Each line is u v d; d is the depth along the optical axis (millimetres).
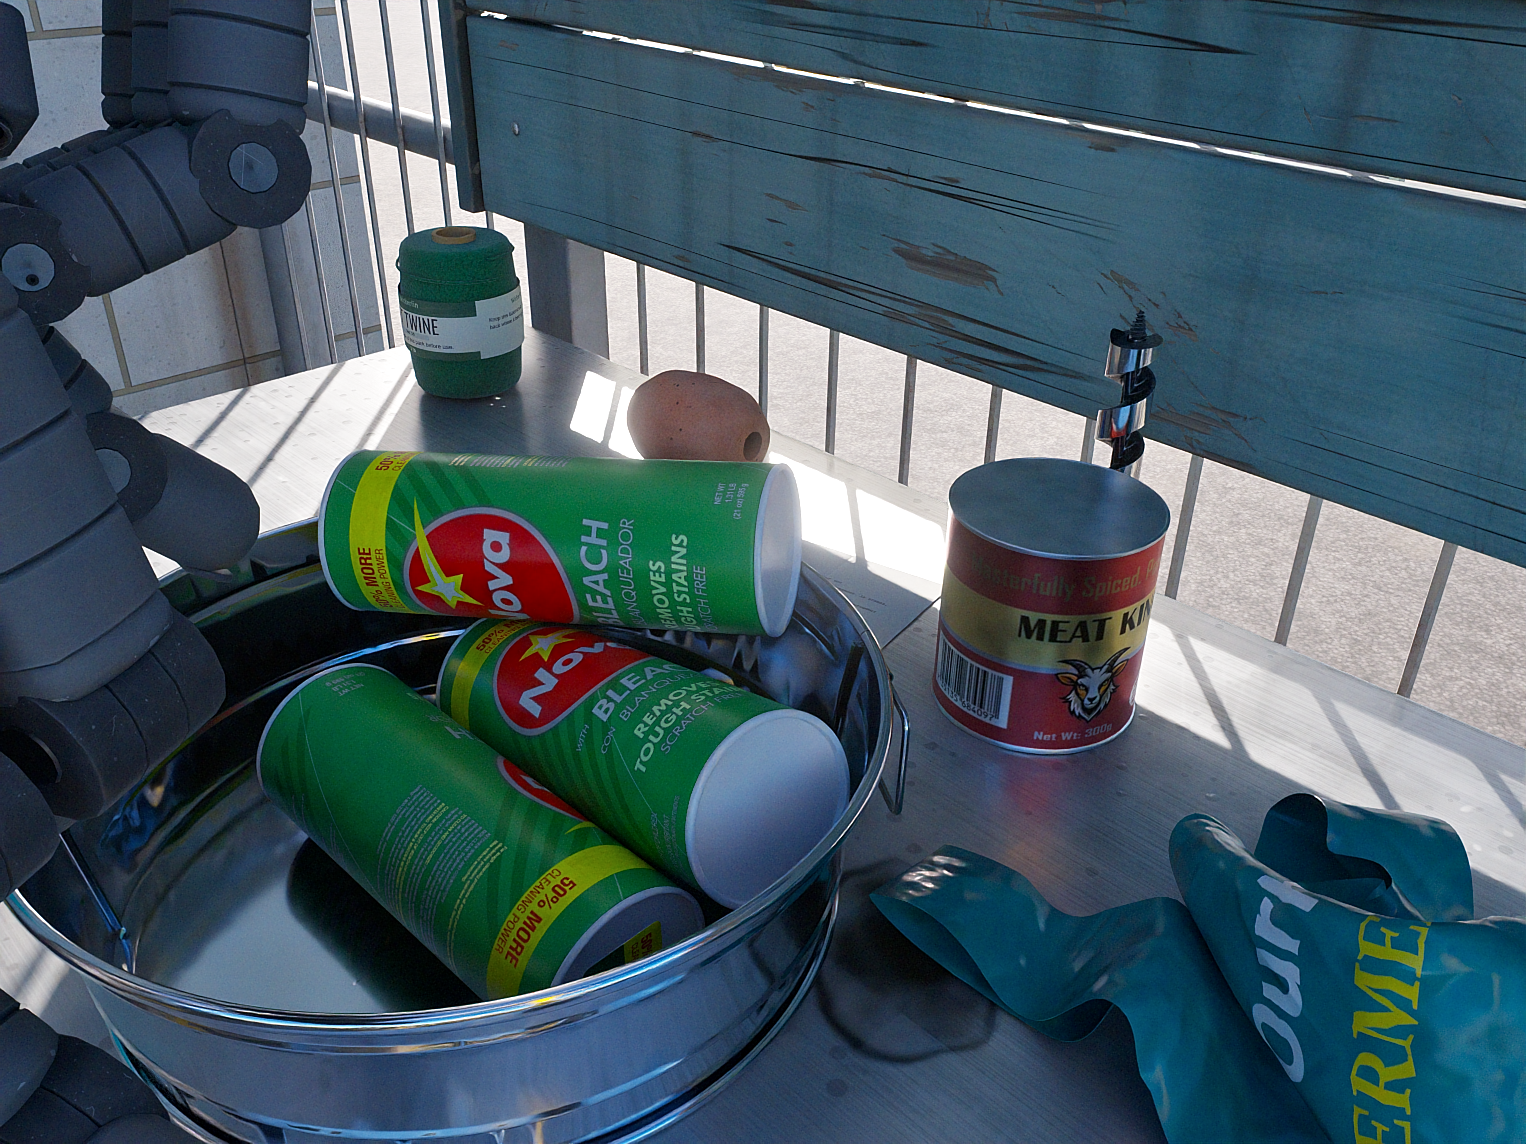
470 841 424
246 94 305
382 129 1339
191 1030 353
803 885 397
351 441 849
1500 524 577
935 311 764
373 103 1361
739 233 859
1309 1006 374
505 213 1045
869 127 751
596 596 489
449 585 503
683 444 762
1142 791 555
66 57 1436
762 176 826
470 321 867
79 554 197
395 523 501
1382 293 578
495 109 1005
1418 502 599
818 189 796
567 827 429
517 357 913
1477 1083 342
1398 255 568
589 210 965
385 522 502
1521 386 551
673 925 422
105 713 205
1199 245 632
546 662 486
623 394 925
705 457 761
